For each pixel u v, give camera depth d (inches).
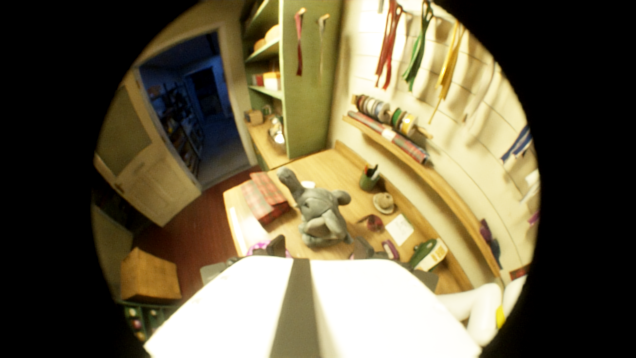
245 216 19.77
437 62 5.65
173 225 48.73
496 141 4.25
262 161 50.71
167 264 30.81
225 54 25.17
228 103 115.10
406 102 12.56
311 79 19.03
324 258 16.81
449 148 10.39
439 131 10.66
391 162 20.80
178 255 40.18
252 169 76.91
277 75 20.73
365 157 25.87
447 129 9.56
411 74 8.20
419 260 13.61
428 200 16.74
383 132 15.27
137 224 41.07
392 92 13.36
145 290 12.79
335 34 12.41
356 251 4.86
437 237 16.01
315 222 12.80
